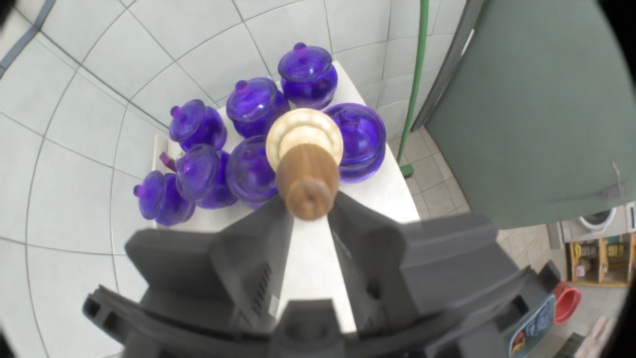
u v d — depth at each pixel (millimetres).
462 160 933
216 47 380
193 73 421
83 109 221
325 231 347
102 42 192
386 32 462
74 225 173
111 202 283
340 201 79
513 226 609
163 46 306
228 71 465
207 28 322
